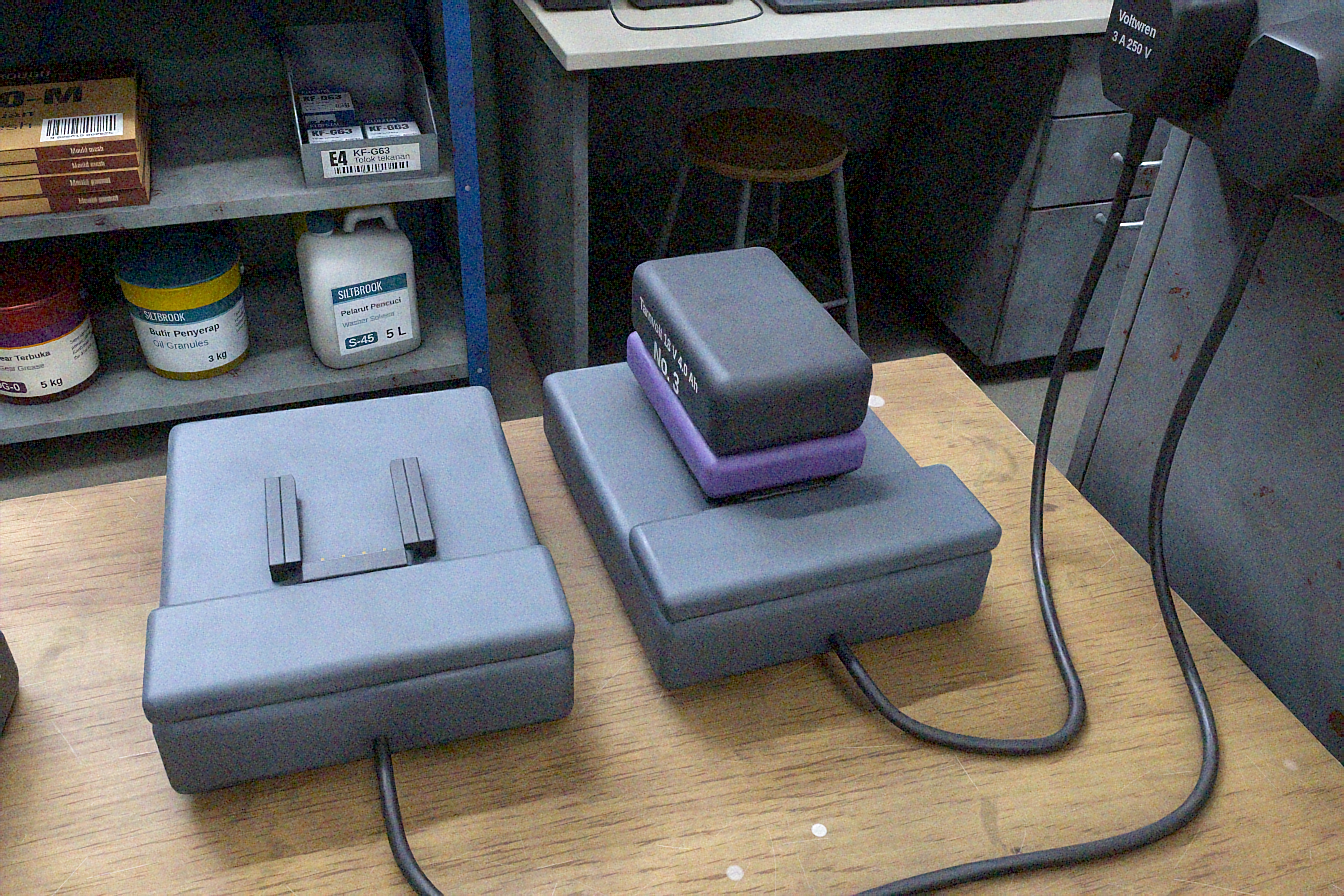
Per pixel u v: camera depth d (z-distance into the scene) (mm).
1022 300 2247
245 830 427
